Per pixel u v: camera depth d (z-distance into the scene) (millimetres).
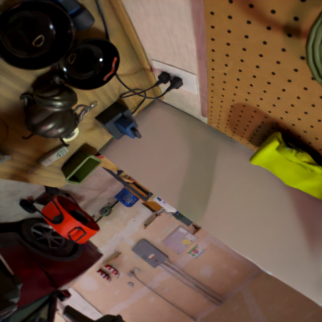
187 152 604
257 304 2019
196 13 220
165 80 450
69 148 526
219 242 3197
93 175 2483
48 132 322
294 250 440
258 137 429
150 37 347
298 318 1259
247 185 532
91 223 2193
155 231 3519
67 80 305
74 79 352
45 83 330
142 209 3701
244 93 314
